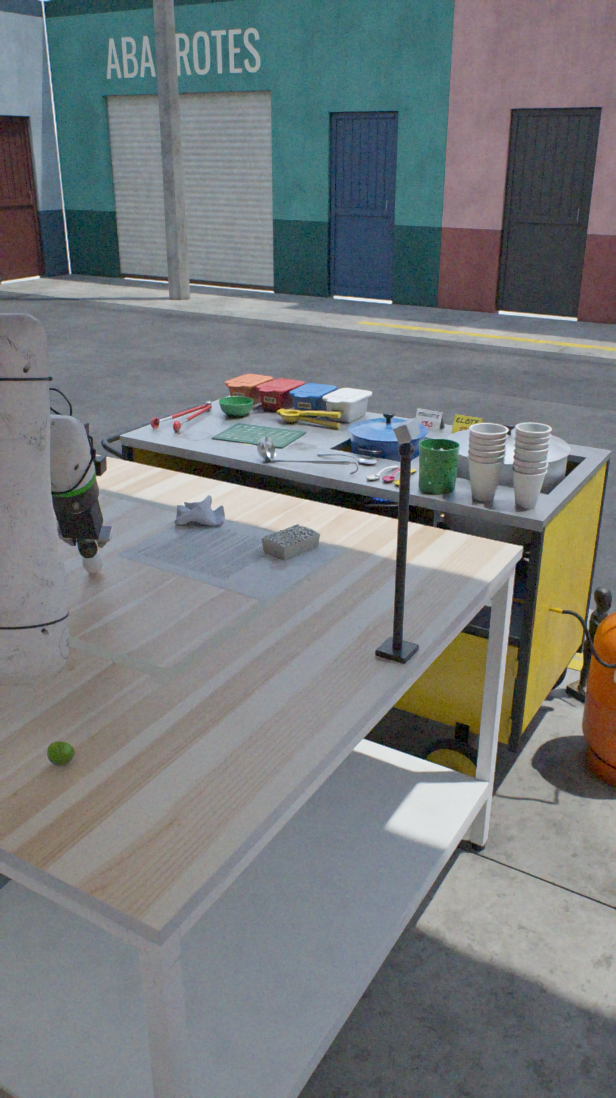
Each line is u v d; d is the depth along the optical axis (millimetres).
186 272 11006
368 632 1712
